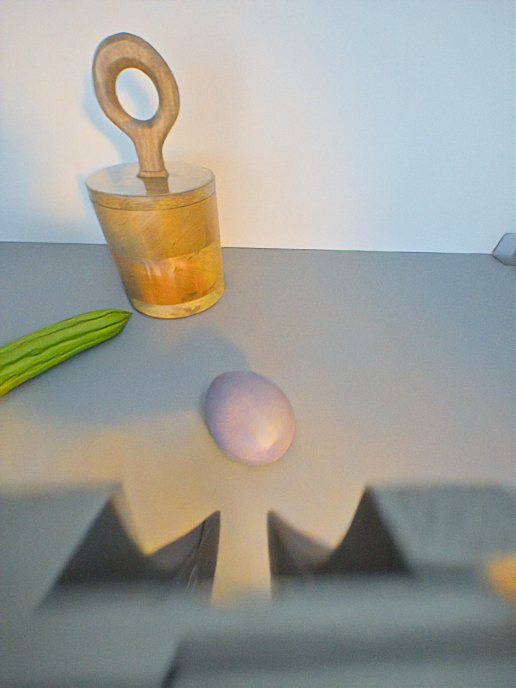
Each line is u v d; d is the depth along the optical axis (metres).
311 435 0.224
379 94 0.321
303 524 0.180
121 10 0.276
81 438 0.217
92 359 0.274
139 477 0.198
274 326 0.317
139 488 0.193
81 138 0.349
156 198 0.230
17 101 0.324
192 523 0.179
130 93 0.320
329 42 0.292
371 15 0.279
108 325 0.277
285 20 0.281
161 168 0.261
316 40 0.291
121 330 0.305
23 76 0.310
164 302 0.301
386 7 0.276
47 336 0.244
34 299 0.340
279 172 0.377
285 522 0.102
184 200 0.241
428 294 0.372
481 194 0.397
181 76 0.310
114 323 0.283
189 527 0.177
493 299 0.368
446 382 0.267
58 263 0.401
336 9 0.277
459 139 0.352
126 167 0.284
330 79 0.312
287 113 0.333
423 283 0.391
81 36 0.289
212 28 0.285
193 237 0.267
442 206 0.409
